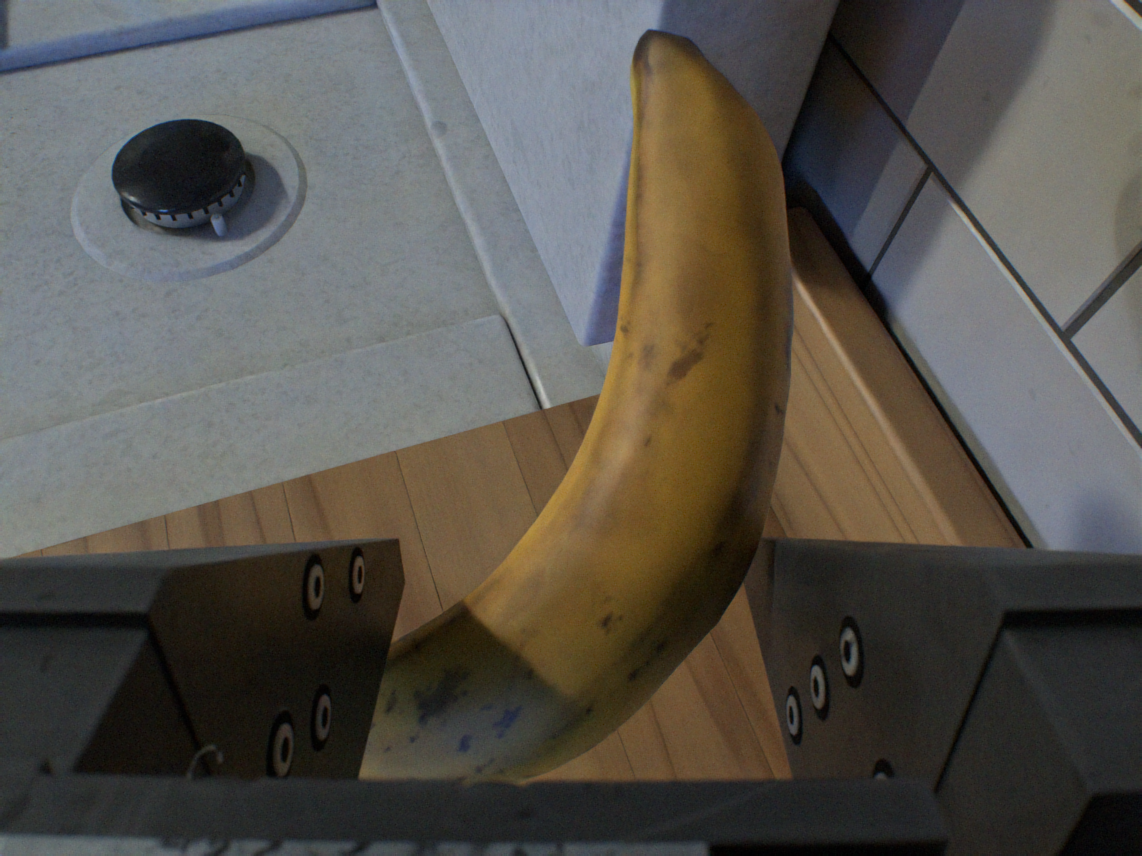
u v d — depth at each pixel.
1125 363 0.189
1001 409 0.230
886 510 0.250
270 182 0.436
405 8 0.501
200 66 0.483
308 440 0.354
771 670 0.138
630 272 0.140
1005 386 0.227
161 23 0.484
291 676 0.096
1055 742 0.056
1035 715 0.059
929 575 0.076
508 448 0.331
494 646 0.136
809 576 0.115
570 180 0.291
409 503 0.317
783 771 0.278
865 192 0.262
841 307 0.261
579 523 0.135
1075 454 0.209
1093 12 0.172
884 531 0.254
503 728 0.135
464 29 0.372
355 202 0.438
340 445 0.354
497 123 0.359
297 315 0.400
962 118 0.215
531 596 0.135
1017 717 0.061
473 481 0.323
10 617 0.064
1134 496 0.196
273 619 0.090
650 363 0.134
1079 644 0.062
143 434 0.351
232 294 0.404
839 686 0.102
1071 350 0.203
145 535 0.304
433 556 0.307
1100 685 0.059
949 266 0.235
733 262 0.131
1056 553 0.082
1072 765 0.054
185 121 0.430
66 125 0.453
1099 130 0.178
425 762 0.138
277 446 0.352
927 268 0.244
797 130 0.287
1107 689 0.058
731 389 0.131
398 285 0.412
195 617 0.071
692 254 0.132
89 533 0.328
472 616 0.140
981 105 0.208
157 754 0.065
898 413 0.243
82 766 0.055
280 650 0.092
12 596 0.064
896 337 0.266
